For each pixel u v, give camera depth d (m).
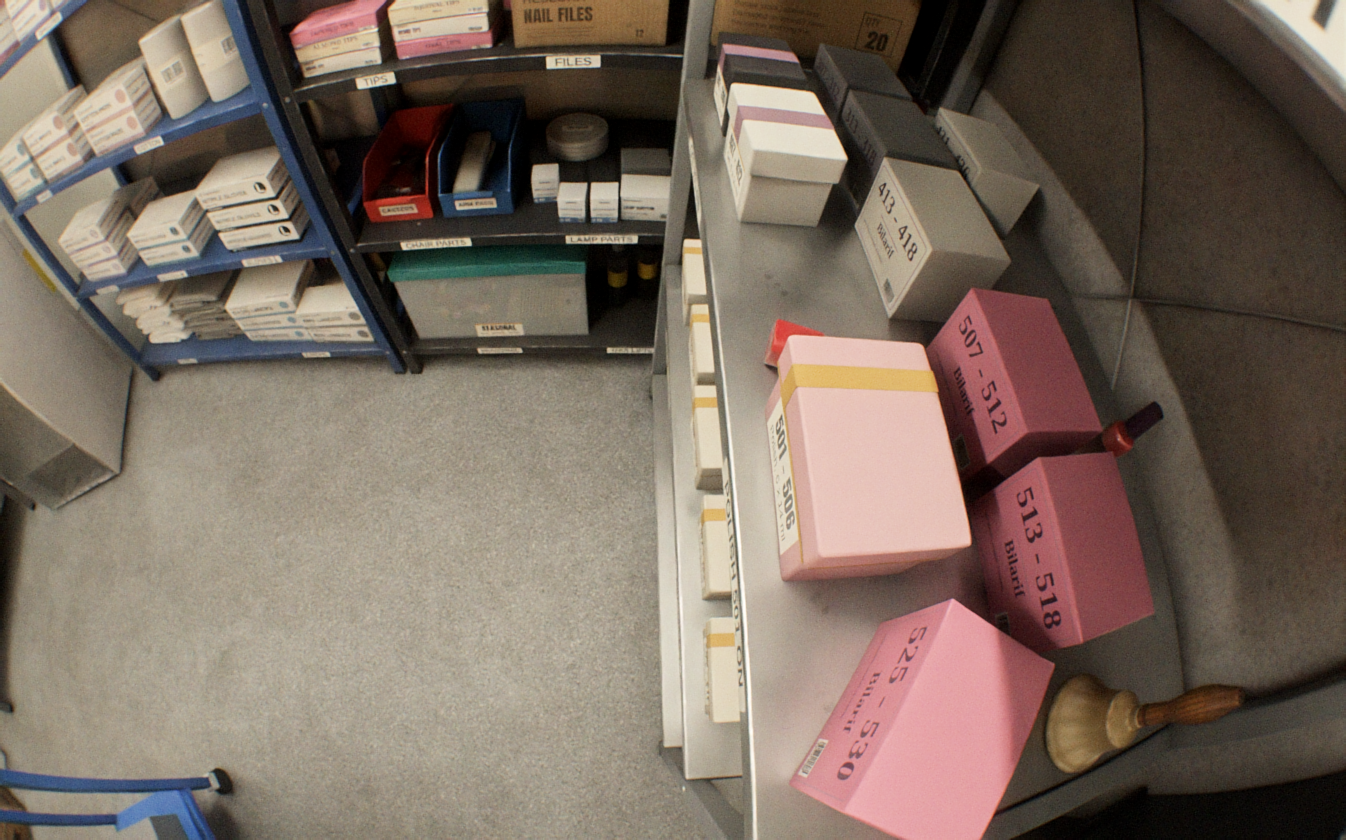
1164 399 0.372
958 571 0.345
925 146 0.452
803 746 0.285
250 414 1.295
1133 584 0.250
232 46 0.573
